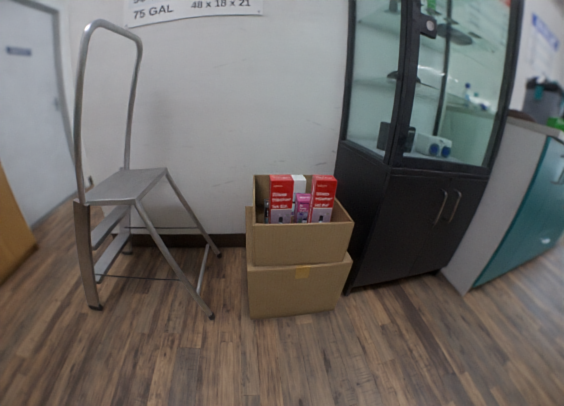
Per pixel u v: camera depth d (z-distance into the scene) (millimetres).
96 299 666
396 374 516
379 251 711
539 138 380
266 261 627
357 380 524
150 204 992
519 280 748
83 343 543
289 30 672
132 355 561
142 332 654
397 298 822
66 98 1410
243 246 1167
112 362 516
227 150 903
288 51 716
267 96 804
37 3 712
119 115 761
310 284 685
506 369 380
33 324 525
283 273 641
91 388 408
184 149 879
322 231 585
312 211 619
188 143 868
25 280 711
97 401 378
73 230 1192
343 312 785
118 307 734
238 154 916
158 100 760
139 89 723
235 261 1065
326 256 635
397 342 629
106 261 751
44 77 1117
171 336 662
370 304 810
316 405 464
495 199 615
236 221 1086
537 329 453
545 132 352
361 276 771
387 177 575
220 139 875
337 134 906
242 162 936
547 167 396
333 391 500
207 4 584
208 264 1035
